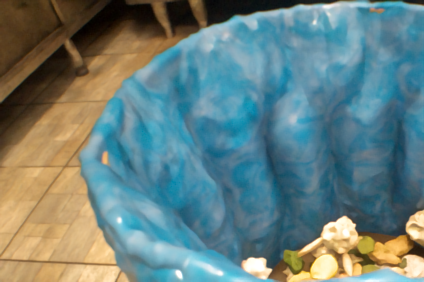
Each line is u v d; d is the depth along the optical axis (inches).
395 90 18.52
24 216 40.59
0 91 43.15
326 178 22.12
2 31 43.64
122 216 9.63
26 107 53.75
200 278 8.54
